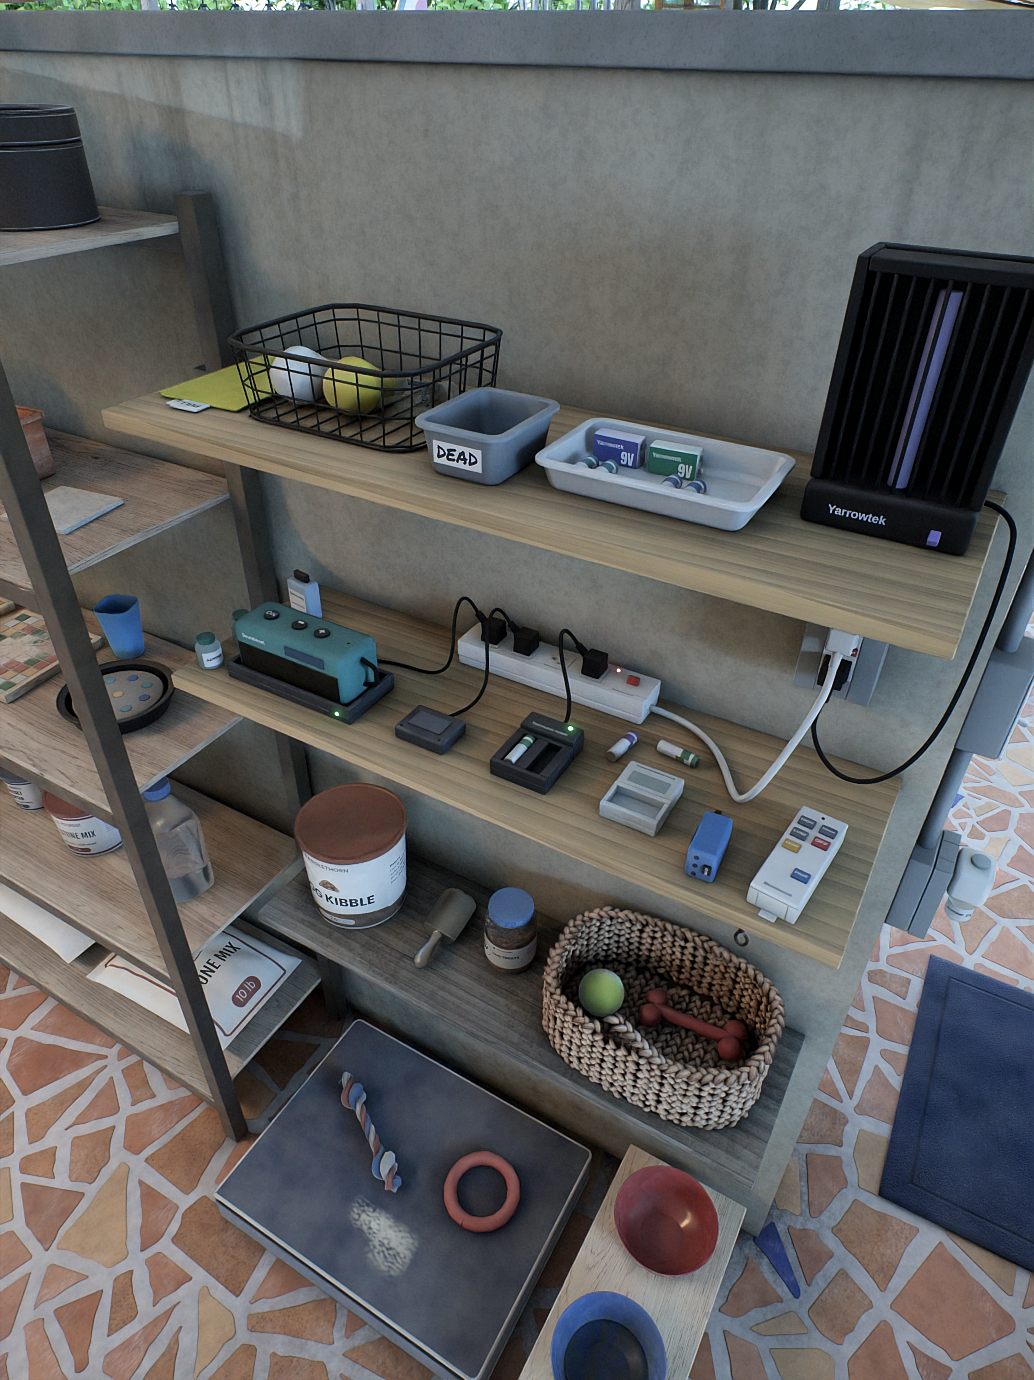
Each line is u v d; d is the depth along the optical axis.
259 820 1.791
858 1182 1.723
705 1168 1.610
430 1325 1.450
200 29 0.945
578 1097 1.710
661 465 0.793
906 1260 1.614
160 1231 1.637
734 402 0.872
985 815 2.553
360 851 1.339
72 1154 1.747
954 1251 1.627
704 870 0.851
